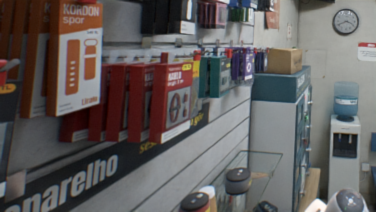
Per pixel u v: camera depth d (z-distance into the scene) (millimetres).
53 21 332
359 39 2900
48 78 332
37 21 328
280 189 1361
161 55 458
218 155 1011
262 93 1404
